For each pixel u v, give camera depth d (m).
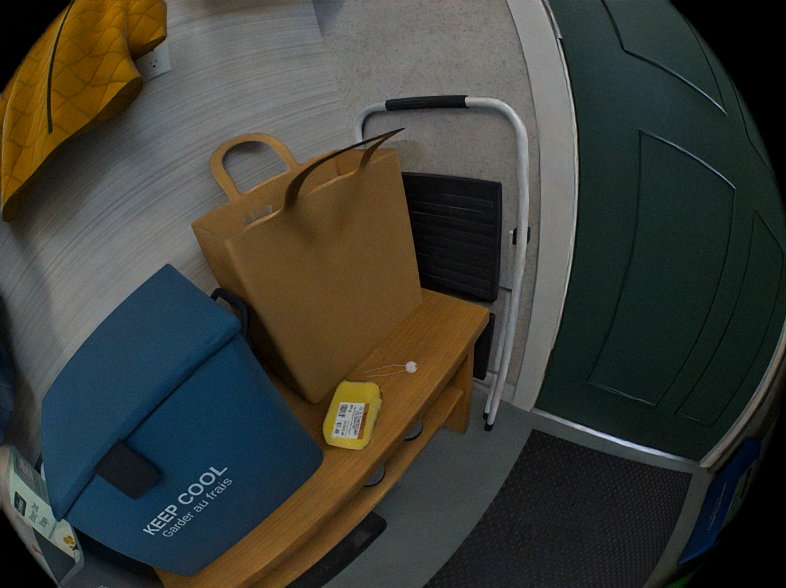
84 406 0.198
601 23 0.156
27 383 0.211
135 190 0.382
